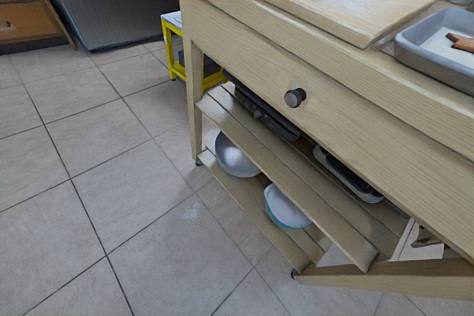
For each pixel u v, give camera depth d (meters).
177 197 0.996
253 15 0.303
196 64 0.569
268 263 0.871
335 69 0.251
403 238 1.022
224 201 1.016
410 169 0.252
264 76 0.364
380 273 0.402
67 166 1.018
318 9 0.252
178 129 1.258
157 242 0.865
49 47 1.585
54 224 0.857
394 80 0.210
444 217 0.252
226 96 0.726
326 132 0.321
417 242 0.481
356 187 0.457
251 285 0.815
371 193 0.499
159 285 0.777
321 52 0.253
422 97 0.200
